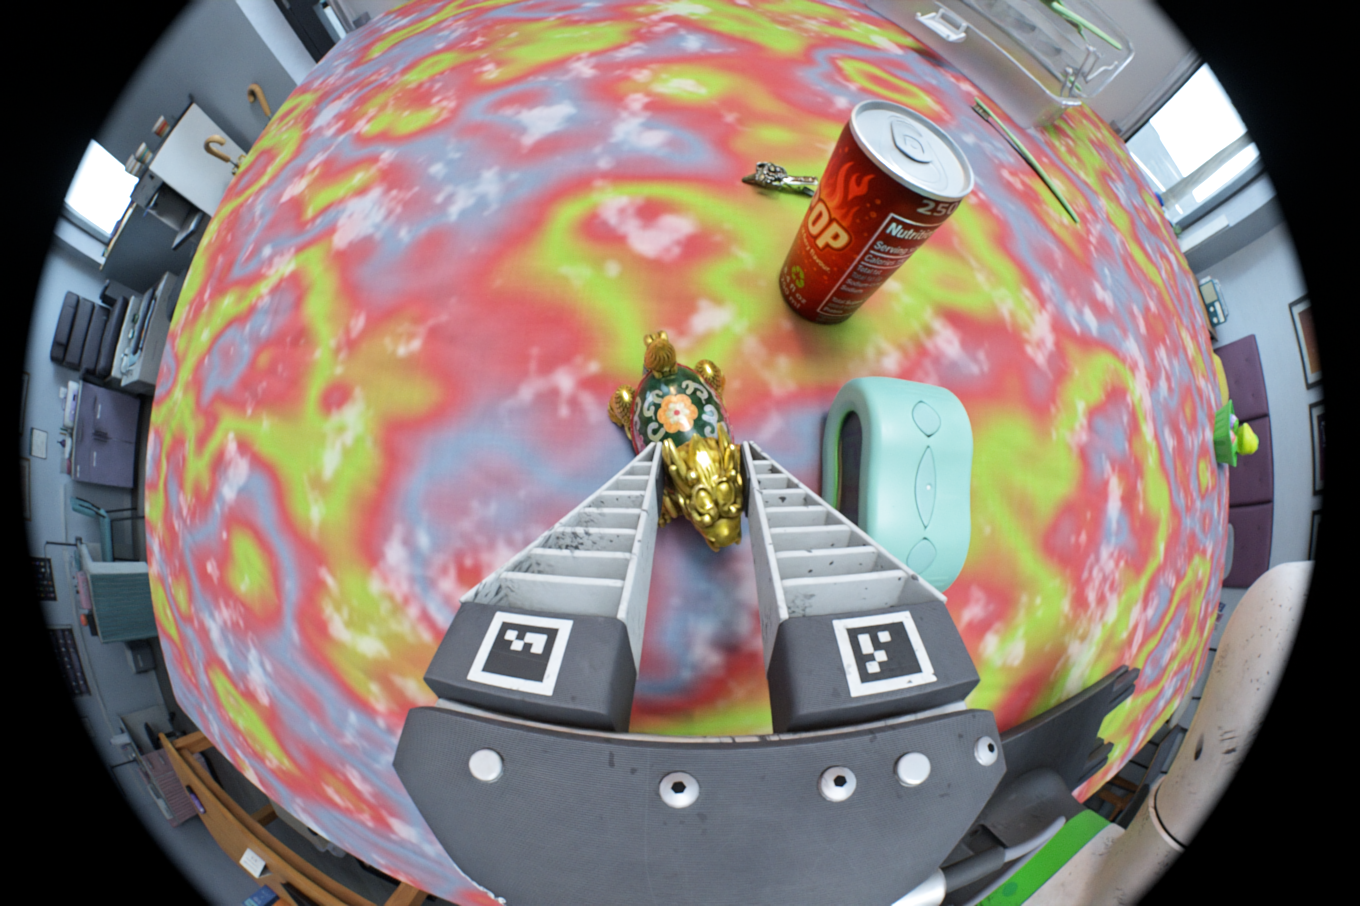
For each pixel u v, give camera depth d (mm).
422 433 208
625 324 217
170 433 206
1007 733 174
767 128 240
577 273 221
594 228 226
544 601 93
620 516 117
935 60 276
